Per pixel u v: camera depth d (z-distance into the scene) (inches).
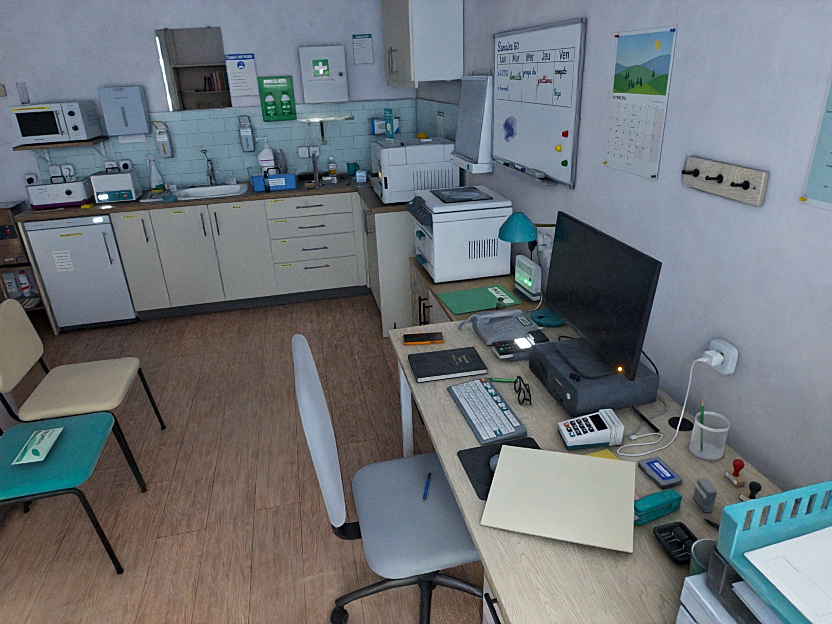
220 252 158.43
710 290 57.79
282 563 79.97
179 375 132.18
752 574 24.46
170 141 163.15
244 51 159.42
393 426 110.25
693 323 61.06
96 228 147.99
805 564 24.60
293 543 83.39
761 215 50.00
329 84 163.21
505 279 104.89
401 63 133.69
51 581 77.85
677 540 44.79
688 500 49.36
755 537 26.35
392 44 141.34
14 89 149.89
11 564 80.79
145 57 154.27
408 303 145.10
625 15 65.75
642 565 43.13
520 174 95.75
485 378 68.98
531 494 49.33
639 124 65.88
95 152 160.49
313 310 165.69
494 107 110.17
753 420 54.00
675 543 44.83
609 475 49.58
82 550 83.08
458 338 81.02
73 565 80.46
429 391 68.00
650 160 64.68
